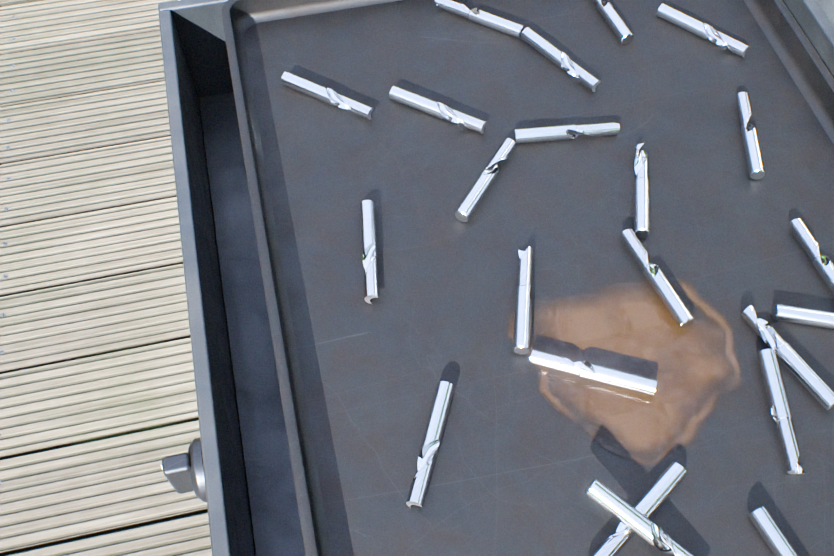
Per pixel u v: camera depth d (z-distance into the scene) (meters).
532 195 0.580
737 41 0.641
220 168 0.734
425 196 0.580
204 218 0.646
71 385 1.375
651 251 0.555
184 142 0.620
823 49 0.677
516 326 0.517
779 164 0.592
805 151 0.597
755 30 0.660
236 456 0.567
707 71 0.638
